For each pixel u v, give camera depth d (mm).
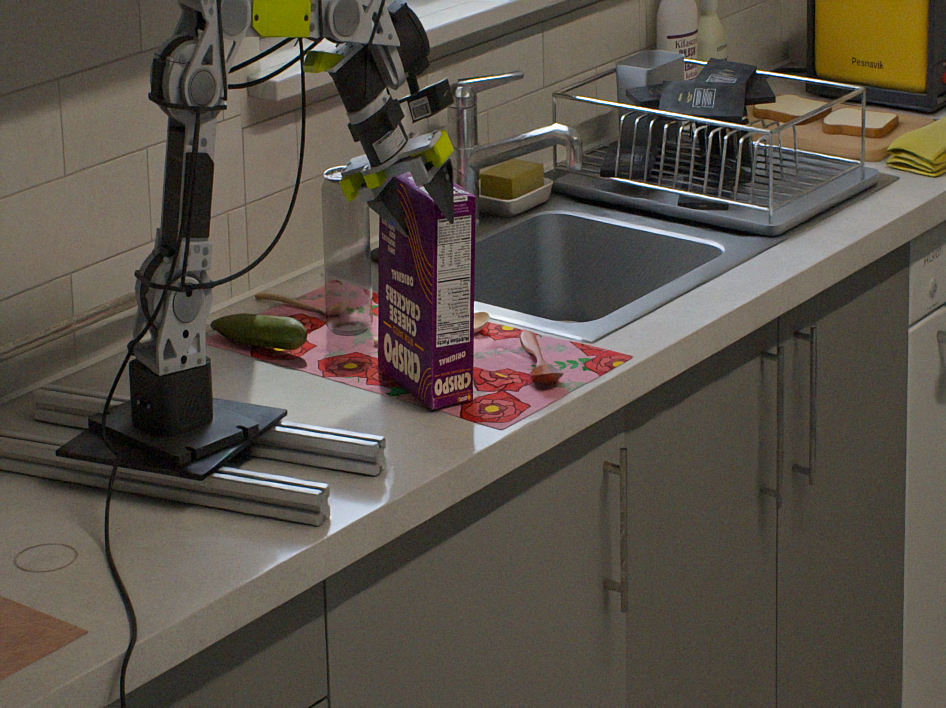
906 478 3945
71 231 3232
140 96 3302
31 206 3171
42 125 3169
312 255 3621
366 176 3019
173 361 2886
